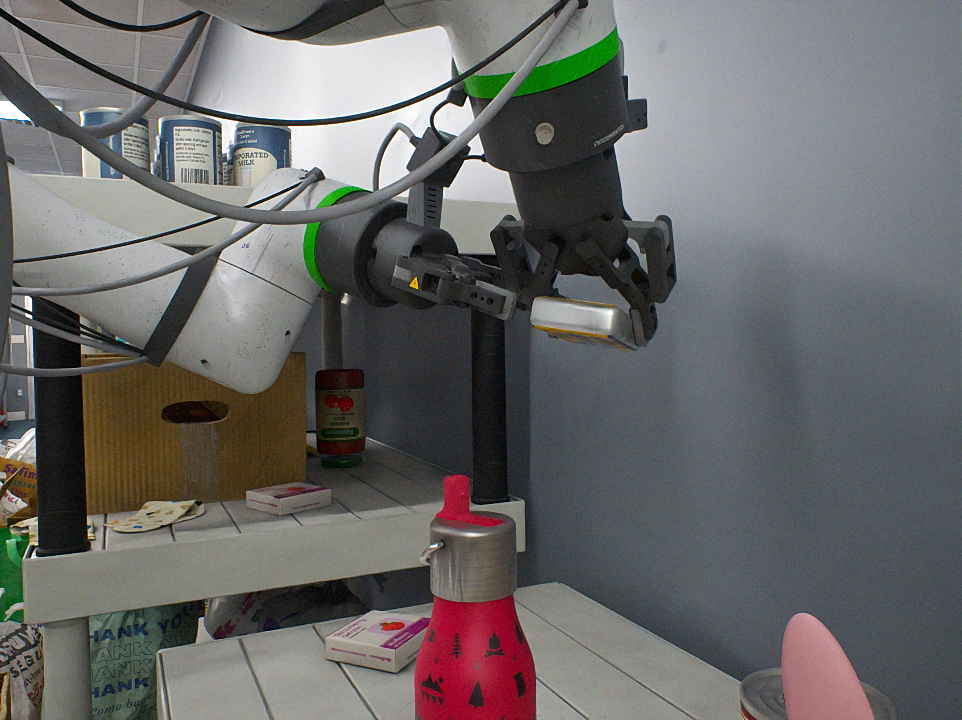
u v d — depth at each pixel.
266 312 0.751
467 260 0.682
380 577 1.282
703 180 0.737
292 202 0.737
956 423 0.521
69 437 0.820
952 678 0.528
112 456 1.010
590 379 0.922
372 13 0.477
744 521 0.701
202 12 0.471
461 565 0.393
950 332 0.523
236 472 1.078
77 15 4.064
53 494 0.813
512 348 1.101
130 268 0.708
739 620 0.710
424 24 0.488
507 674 0.391
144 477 1.027
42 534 0.817
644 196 0.819
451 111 1.274
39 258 0.657
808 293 0.629
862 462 0.588
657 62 0.794
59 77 5.032
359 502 1.054
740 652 0.710
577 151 0.491
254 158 0.962
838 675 0.312
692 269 0.754
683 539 0.777
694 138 0.747
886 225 0.564
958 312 0.518
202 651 0.764
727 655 0.725
